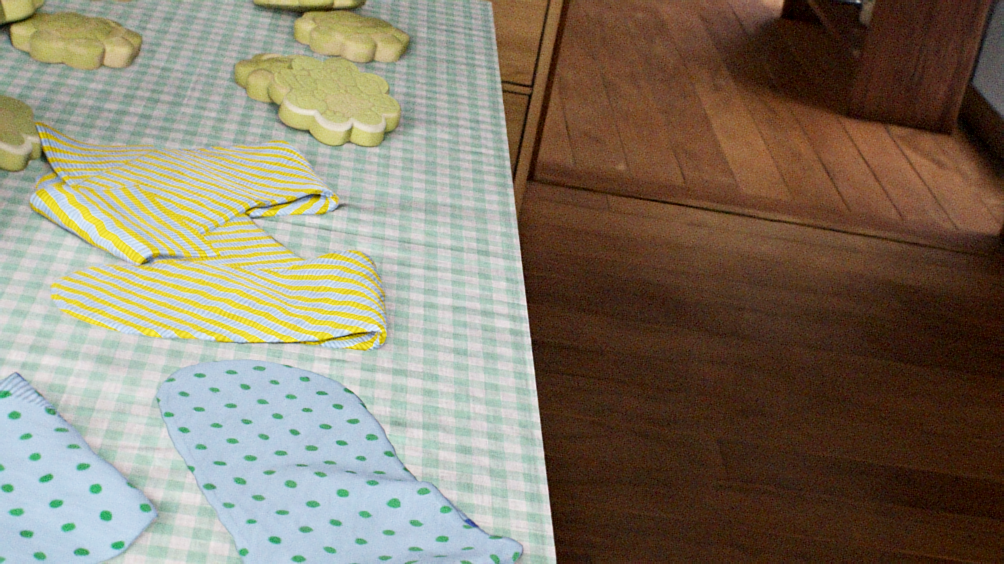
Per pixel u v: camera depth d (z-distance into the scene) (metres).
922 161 3.982
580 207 3.308
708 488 2.409
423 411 0.809
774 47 4.674
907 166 3.928
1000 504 2.526
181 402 0.769
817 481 2.486
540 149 3.568
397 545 0.693
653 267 3.104
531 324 2.789
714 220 3.378
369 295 0.873
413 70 1.281
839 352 2.914
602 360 2.717
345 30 1.280
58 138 0.995
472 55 1.344
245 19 1.319
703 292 3.041
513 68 2.828
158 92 1.136
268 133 1.105
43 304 0.835
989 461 2.647
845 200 3.632
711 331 2.895
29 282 0.854
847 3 4.718
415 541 0.697
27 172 0.977
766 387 2.738
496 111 1.230
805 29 4.922
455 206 1.050
